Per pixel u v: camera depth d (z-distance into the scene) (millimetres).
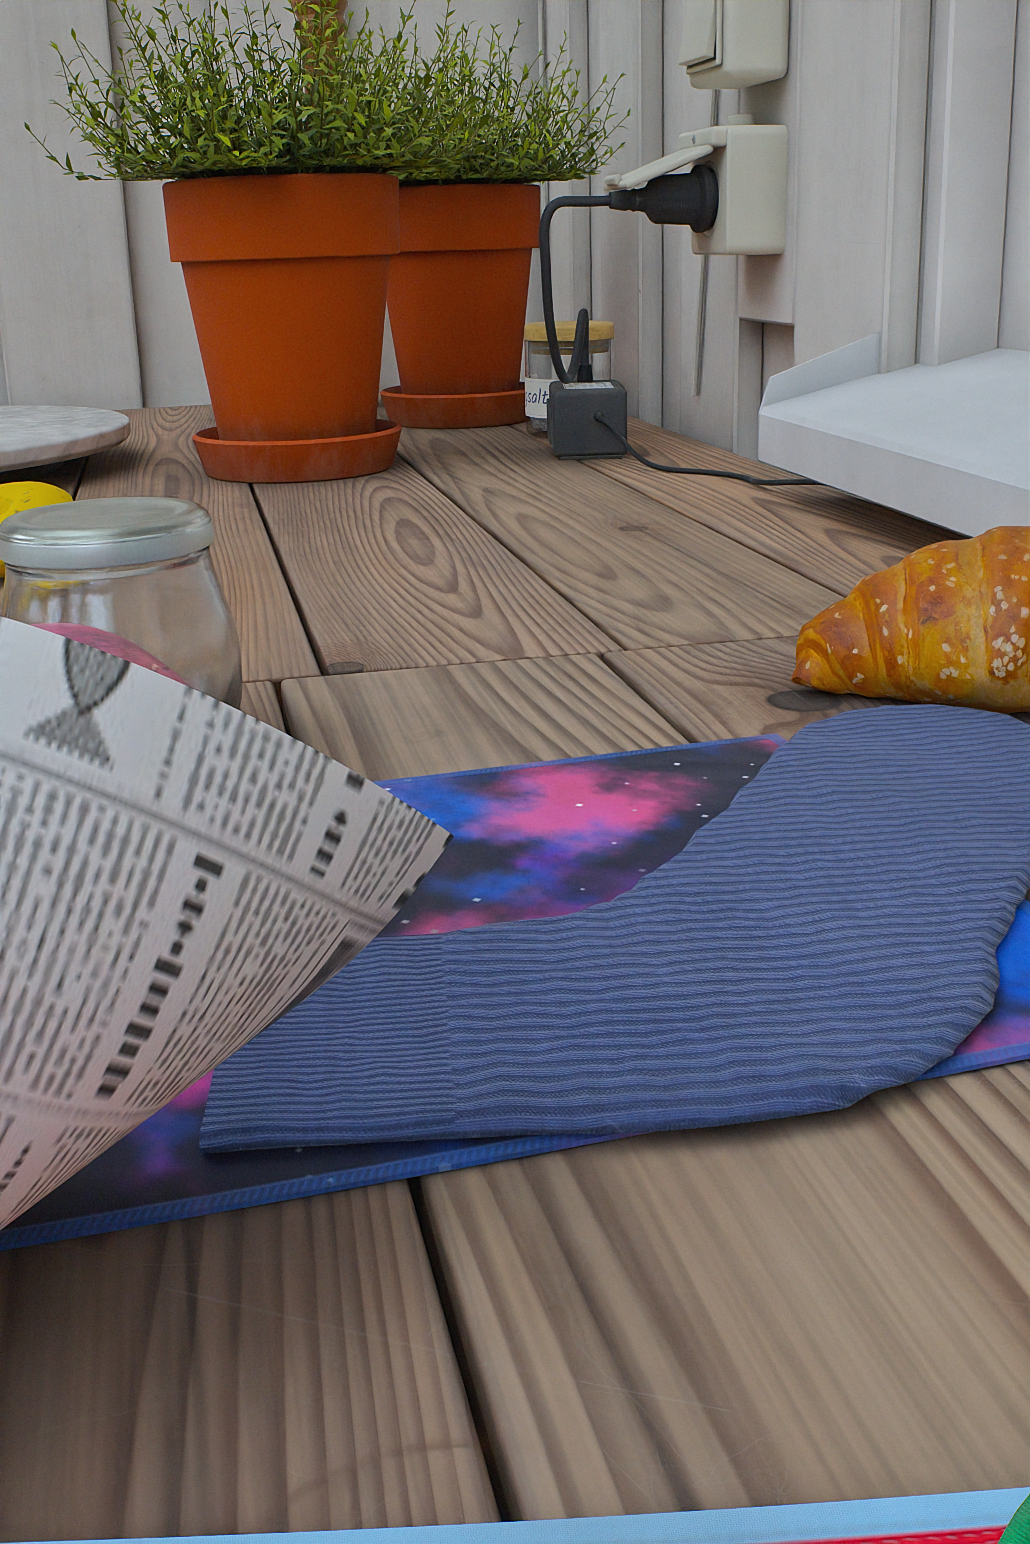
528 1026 289
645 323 1303
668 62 1226
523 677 541
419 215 1194
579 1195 248
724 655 562
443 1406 203
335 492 954
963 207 824
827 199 912
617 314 1362
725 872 355
